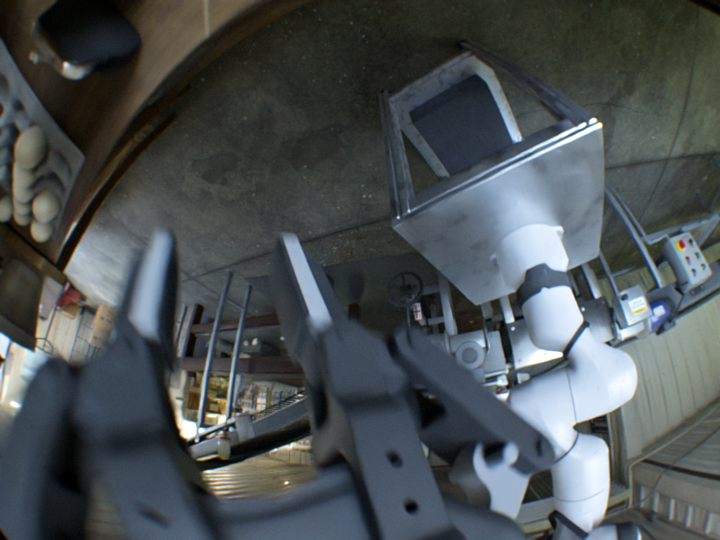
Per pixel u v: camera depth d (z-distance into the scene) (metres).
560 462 0.268
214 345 1.570
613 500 0.799
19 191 0.096
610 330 0.735
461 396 0.056
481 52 0.581
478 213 0.447
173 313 0.058
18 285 0.223
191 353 2.192
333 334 0.058
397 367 0.063
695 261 0.588
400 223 0.469
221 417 5.733
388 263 1.884
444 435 0.059
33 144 0.080
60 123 0.107
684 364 1.222
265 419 1.128
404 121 0.869
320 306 0.065
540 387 0.347
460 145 0.844
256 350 2.193
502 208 0.435
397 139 0.629
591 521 0.169
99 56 0.064
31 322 0.256
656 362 1.440
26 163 0.079
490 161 0.395
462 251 0.542
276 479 3.618
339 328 0.059
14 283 0.209
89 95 0.105
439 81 0.734
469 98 0.693
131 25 0.075
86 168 0.165
